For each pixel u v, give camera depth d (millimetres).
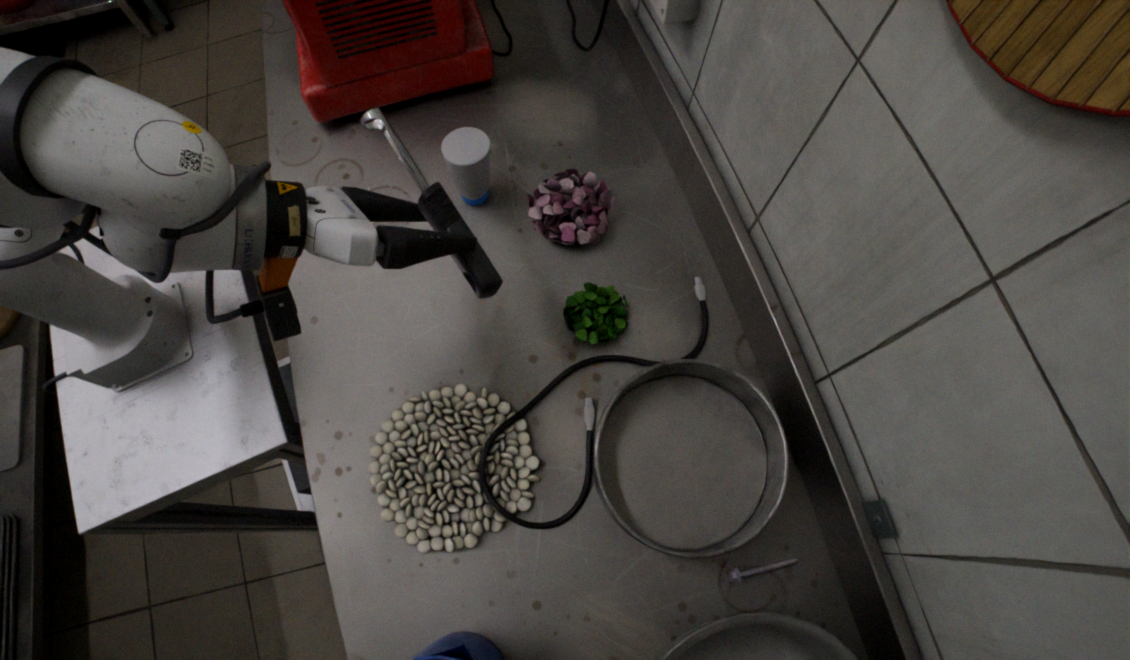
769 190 589
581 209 743
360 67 720
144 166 274
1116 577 293
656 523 630
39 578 1177
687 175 747
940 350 400
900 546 507
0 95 237
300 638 1335
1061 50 237
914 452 459
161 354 674
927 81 340
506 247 747
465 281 729
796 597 604
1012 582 372
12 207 281
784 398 646
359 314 710
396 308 714
